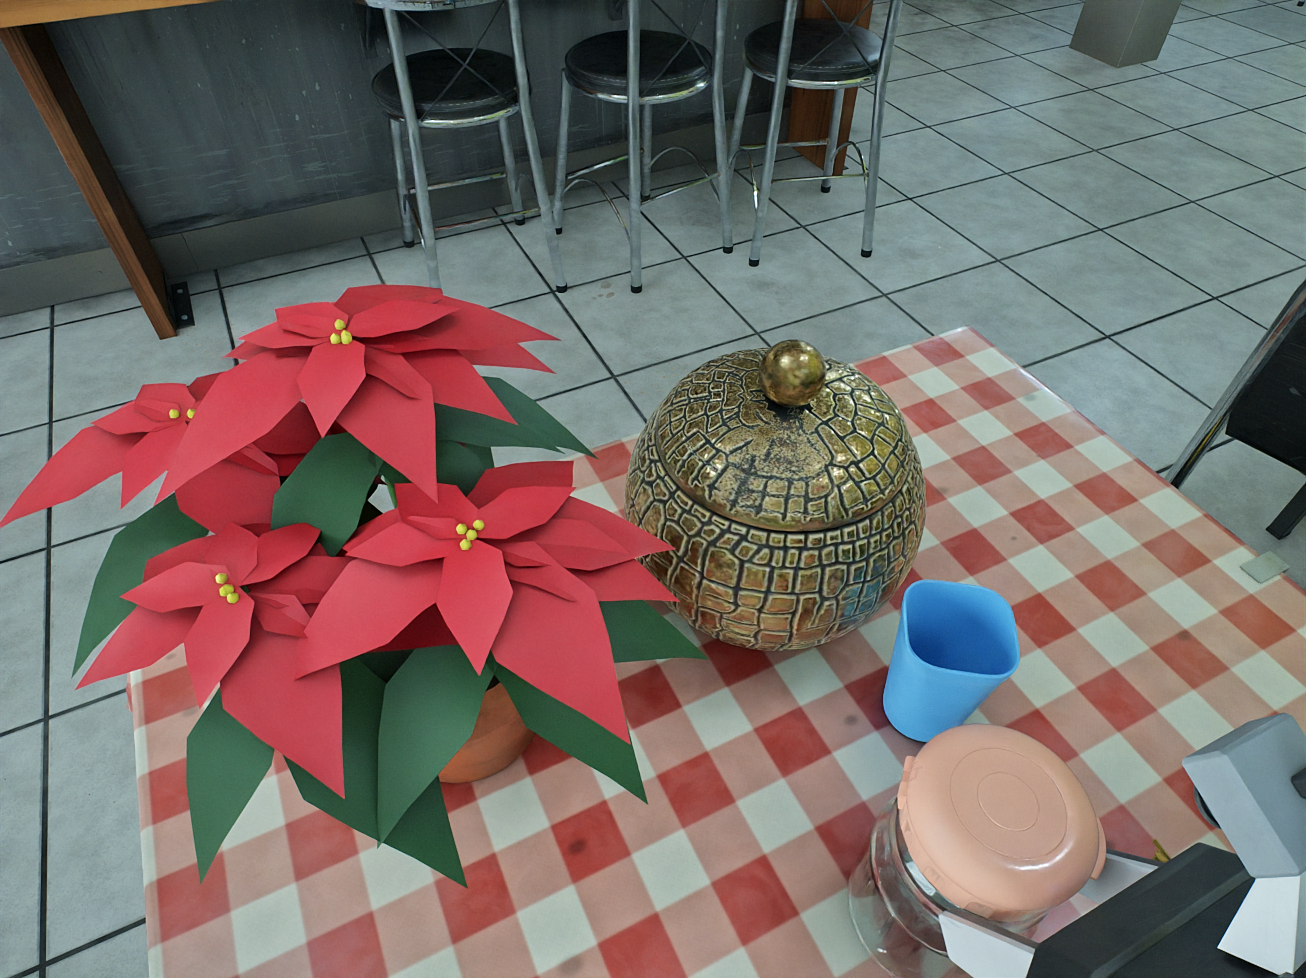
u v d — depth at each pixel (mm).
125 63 1874
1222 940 260
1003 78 3271
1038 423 744
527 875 473
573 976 438
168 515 391
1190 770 249
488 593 292
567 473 358
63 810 1242
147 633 309
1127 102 3119
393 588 302
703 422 484
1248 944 252
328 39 2022
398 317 332
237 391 313
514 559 305
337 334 317
